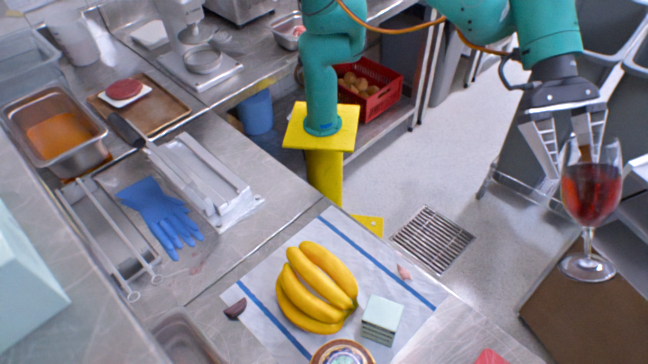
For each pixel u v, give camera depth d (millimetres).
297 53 1361
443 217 2005
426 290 782
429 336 725
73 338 276
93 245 825
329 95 1142
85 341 274
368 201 2085
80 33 1341
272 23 1380
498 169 1926
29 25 1347
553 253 1842
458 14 548
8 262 241
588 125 557
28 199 361
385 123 2174
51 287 274
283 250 854
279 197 951
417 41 2304
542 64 550
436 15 1936
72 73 1336
